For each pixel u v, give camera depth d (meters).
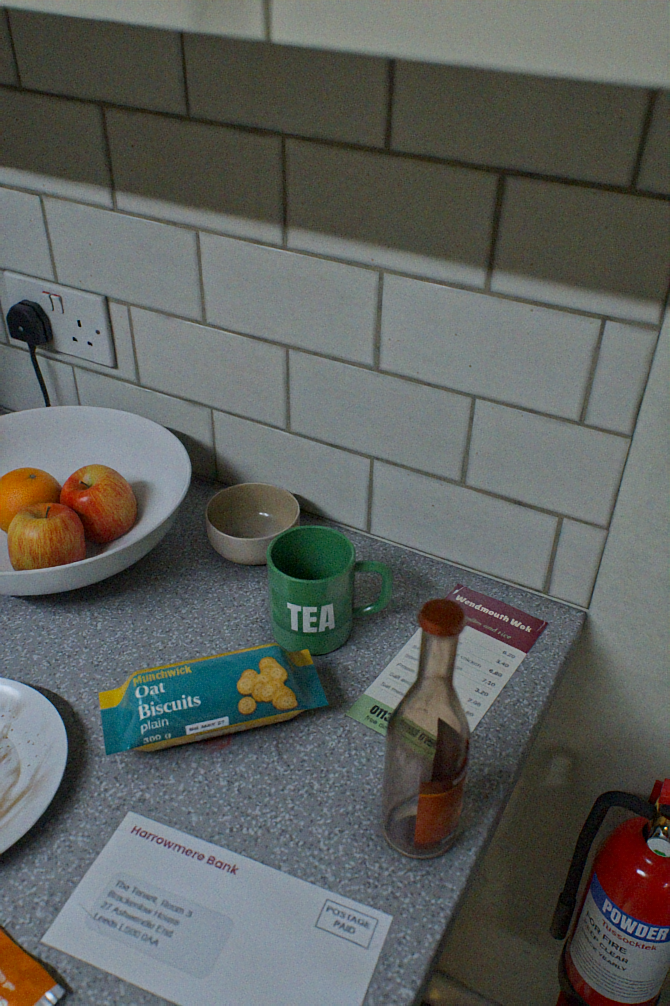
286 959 0.618
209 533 0.935
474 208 0.737
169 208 0.887
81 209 0.943
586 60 0.350
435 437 0.878
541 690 0.815
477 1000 1.394
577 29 0.346
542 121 0.676
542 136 0.682
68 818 0.705
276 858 0.679
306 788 0.729
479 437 0.852
